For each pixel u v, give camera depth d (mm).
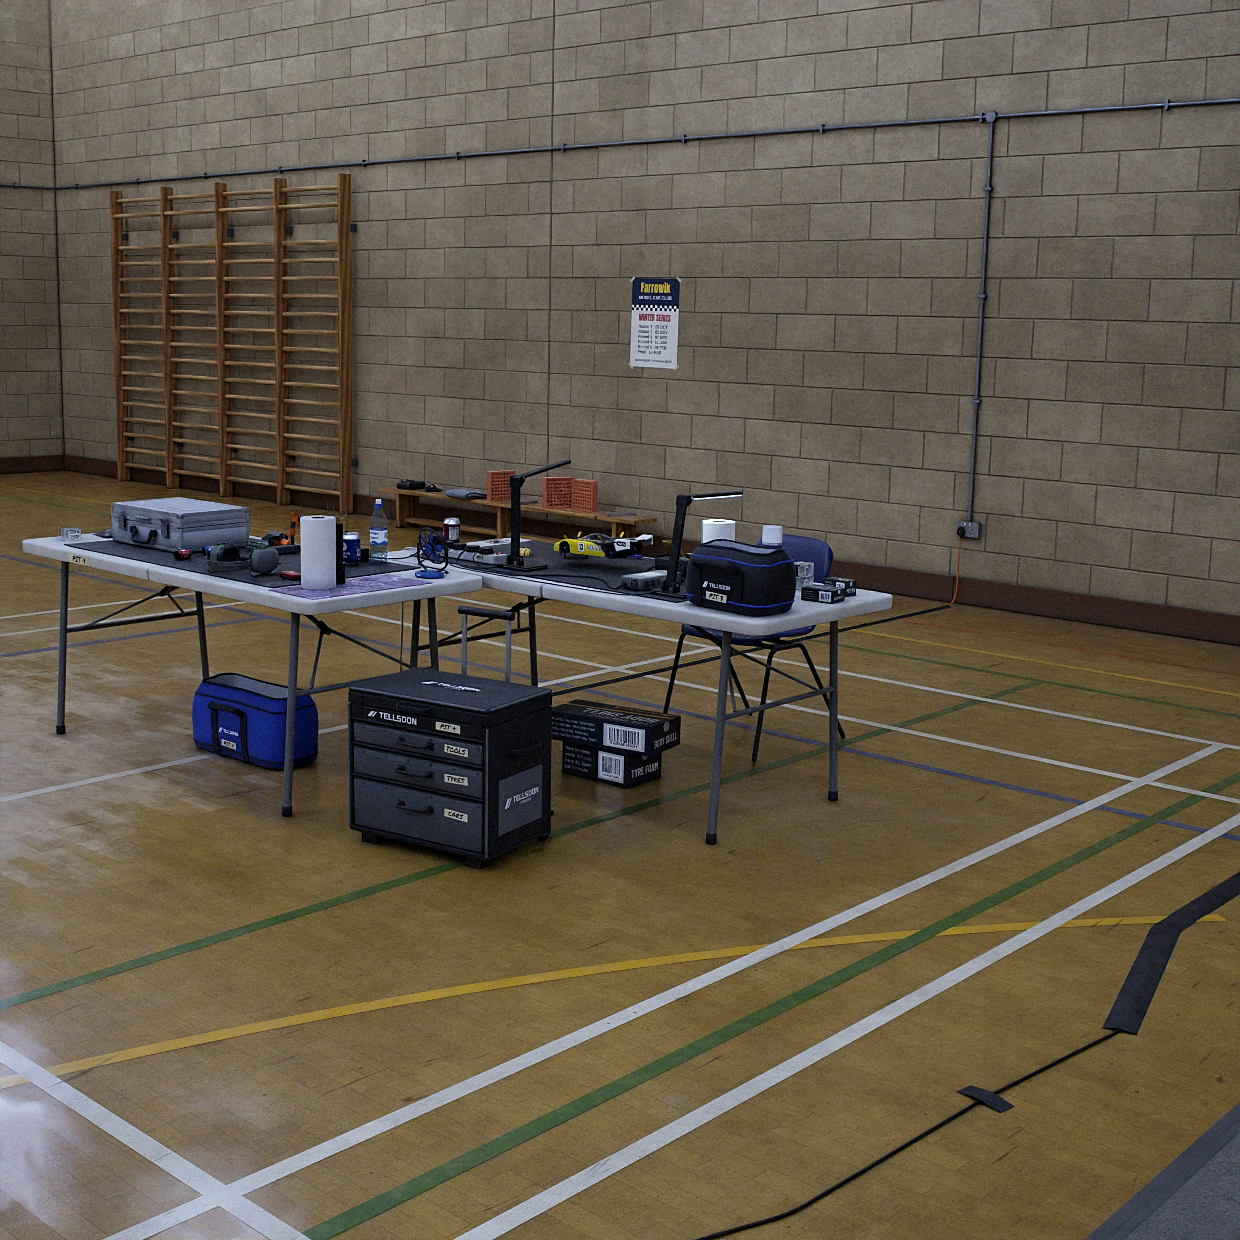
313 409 13554
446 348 12366
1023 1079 3519
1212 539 8544
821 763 6050
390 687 4938
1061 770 6020
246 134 13739
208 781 5644
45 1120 3250
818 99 9863
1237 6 8117
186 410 14623
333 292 13199
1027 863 4963
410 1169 3102
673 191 10705
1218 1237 2905
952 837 5203
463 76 11900
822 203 9937
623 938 4296
